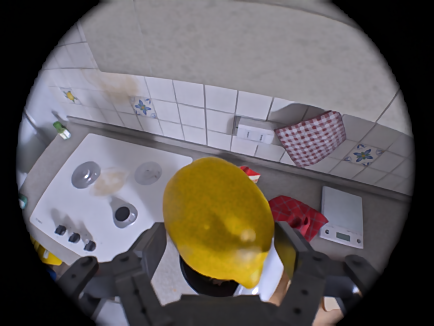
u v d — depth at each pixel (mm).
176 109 616
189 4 108
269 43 117
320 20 94
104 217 607
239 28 114
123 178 698
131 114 710
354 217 593
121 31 135
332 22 92
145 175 697
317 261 76
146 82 549
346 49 103
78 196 649
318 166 651
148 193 663
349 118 450
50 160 749
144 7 115
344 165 604
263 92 151
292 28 104
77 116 839
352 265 70
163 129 733
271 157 688
